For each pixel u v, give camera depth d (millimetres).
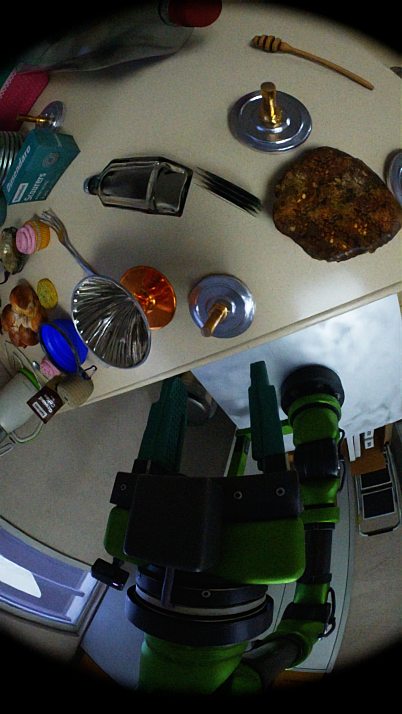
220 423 1265
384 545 732
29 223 217
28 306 324
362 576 621
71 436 785
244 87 96
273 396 115
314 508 254
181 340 299
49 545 437
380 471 1244
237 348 276
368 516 1023
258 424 105
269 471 82
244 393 577
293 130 112
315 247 142
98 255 258
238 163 155
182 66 83
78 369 344
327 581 140
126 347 245
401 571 439
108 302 239
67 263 280
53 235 256
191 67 84
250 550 52
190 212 199
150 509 58
